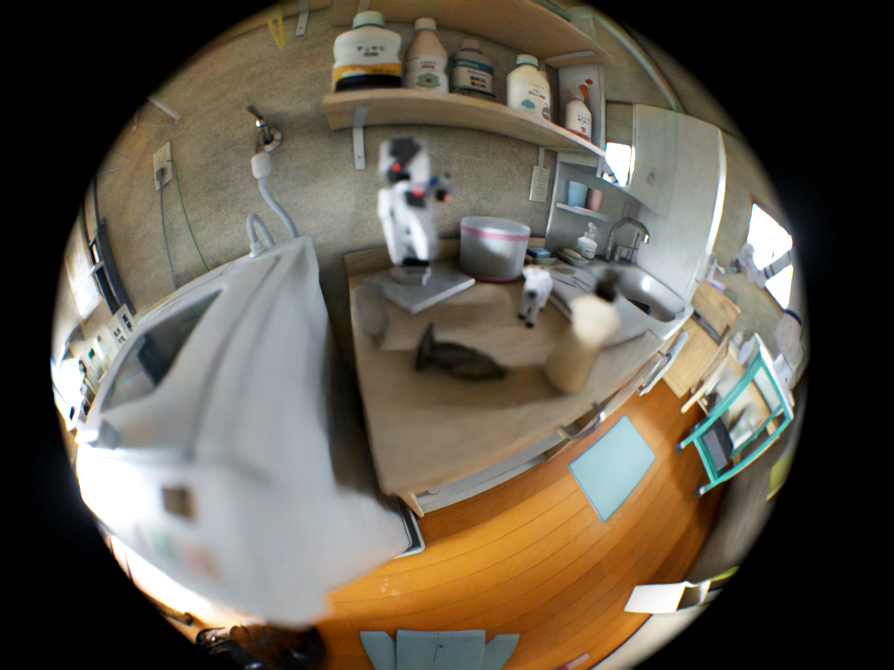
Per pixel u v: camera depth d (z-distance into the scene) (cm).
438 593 49.3
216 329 15.2
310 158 32.3
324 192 39.2
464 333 36.7
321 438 22.5
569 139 28.0
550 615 32.7
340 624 32.7
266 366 14.1
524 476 87.2
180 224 24.4
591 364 23.2
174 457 6.1
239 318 16.8
